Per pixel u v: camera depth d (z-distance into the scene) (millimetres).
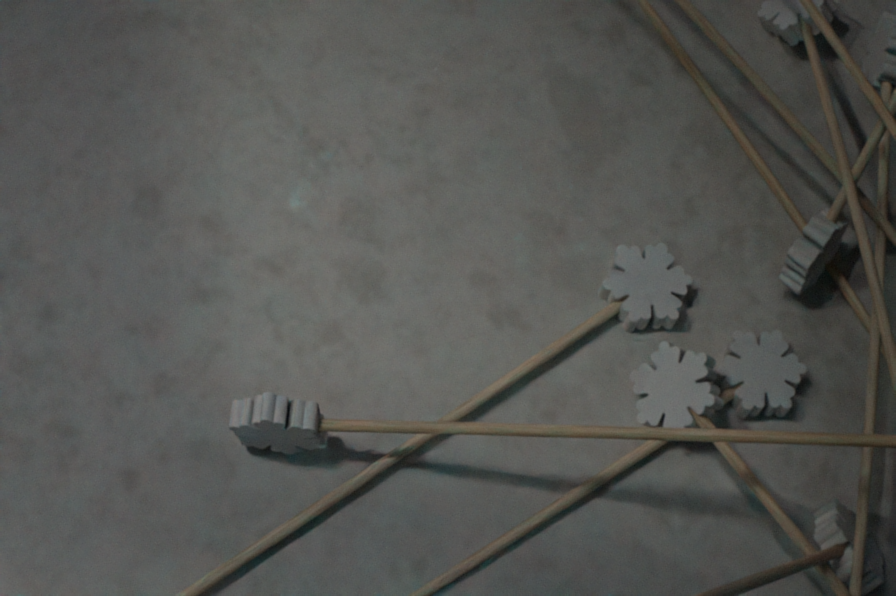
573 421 387
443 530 380
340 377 389
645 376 380
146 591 376
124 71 411
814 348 392
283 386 389
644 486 383
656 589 376
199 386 389
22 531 380
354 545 379
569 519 381
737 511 381
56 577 377
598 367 390
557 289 395
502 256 397
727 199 402
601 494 382
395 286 395
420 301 394
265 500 382
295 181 403
